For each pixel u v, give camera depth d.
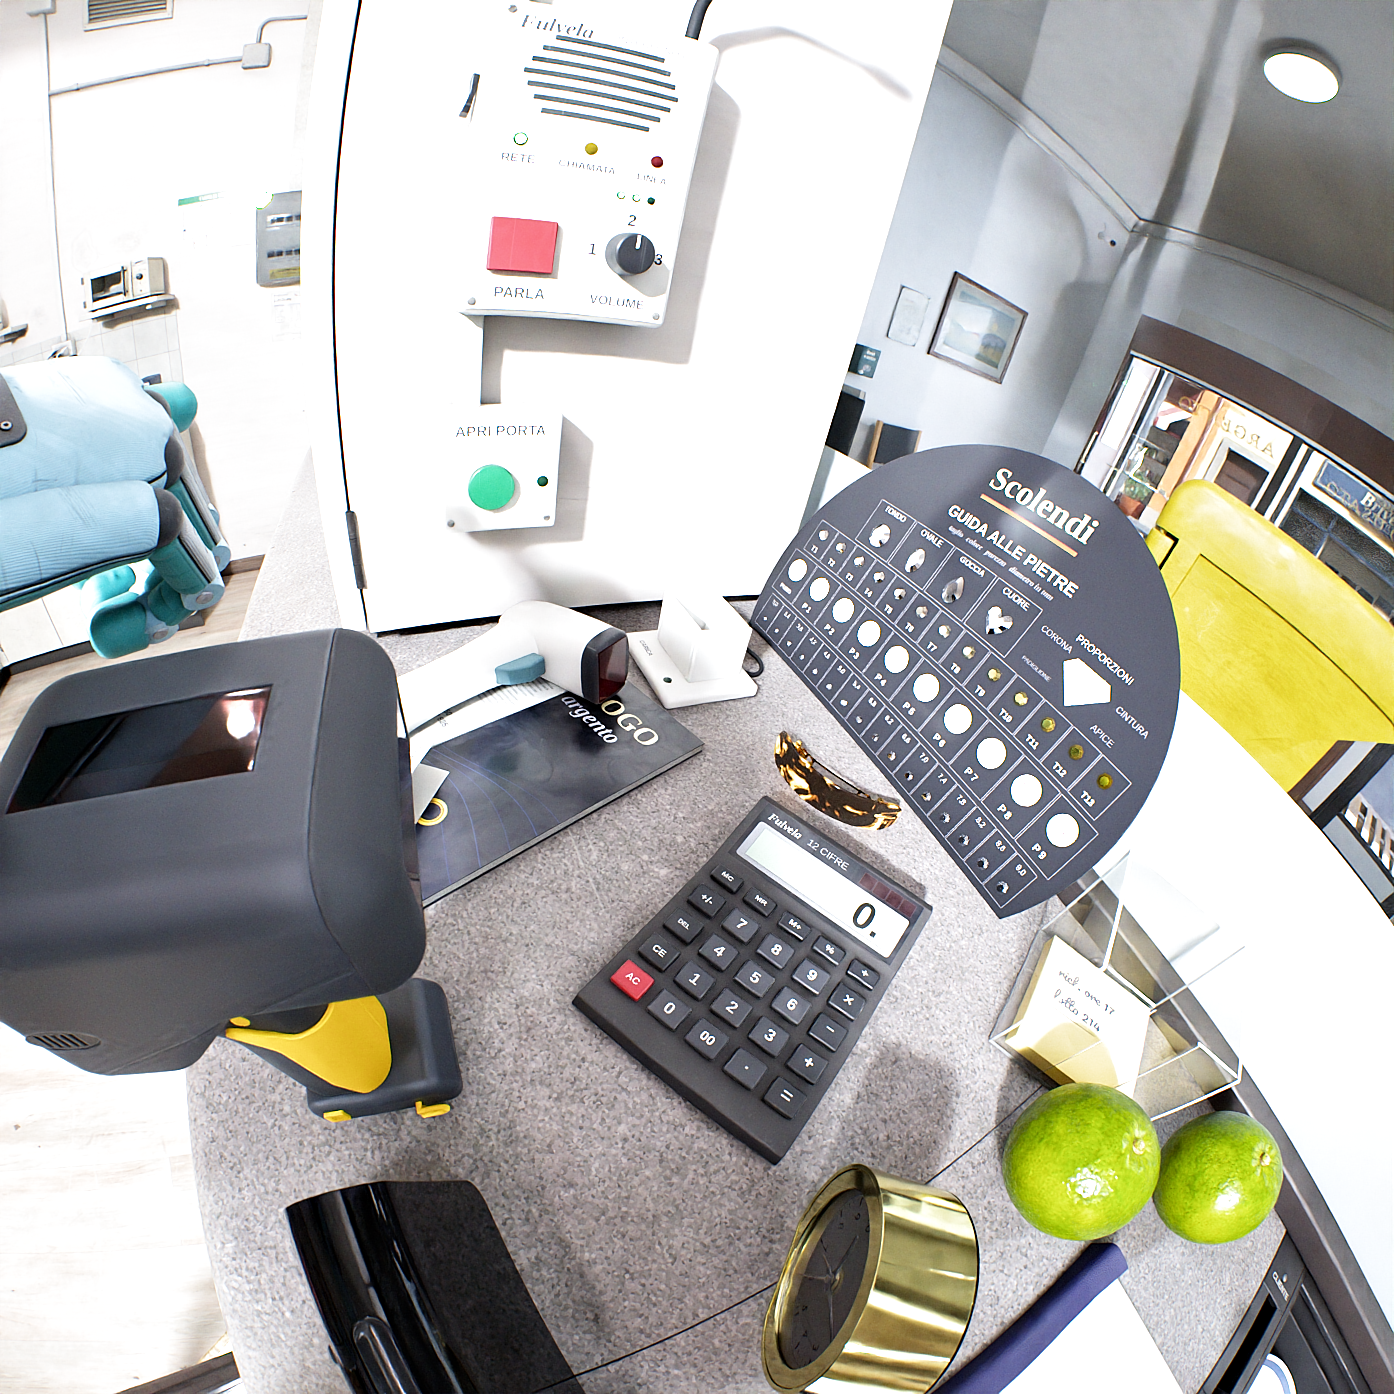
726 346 0.336
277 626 0.396
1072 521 0.294
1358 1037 0.170
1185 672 0.898
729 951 0.260
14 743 0.066
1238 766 0.241
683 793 0.353
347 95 0.138
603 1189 0.191
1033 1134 0.188
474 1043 0.223
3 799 0.057
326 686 0.094
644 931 0.266
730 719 0.414
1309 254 1.283
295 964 0.076
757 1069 0.223
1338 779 2.357
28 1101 0.622
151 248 1.002
